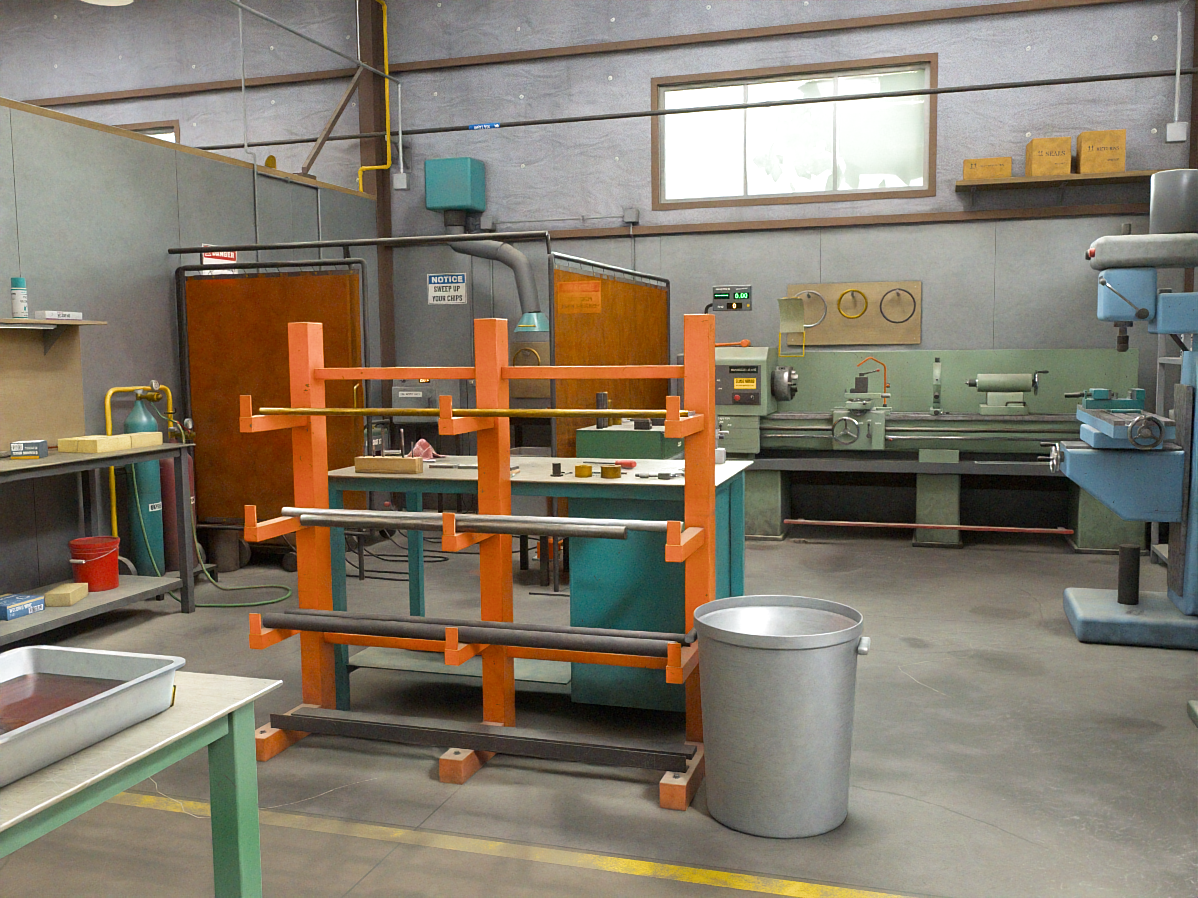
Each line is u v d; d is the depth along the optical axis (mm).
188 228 6617
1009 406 7150
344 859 2889
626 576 3738
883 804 3193
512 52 8547
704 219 8277
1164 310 4806
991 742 3677
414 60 8865
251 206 7220
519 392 8834
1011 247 7650
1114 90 7372
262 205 7337
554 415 3279
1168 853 2866
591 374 3518
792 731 2926
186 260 6605
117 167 6038
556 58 8500
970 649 4796
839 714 2977
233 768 1568
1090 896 2649
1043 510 7752
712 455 3448
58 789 1226
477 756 3478
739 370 7516
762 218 8151
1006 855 2866
